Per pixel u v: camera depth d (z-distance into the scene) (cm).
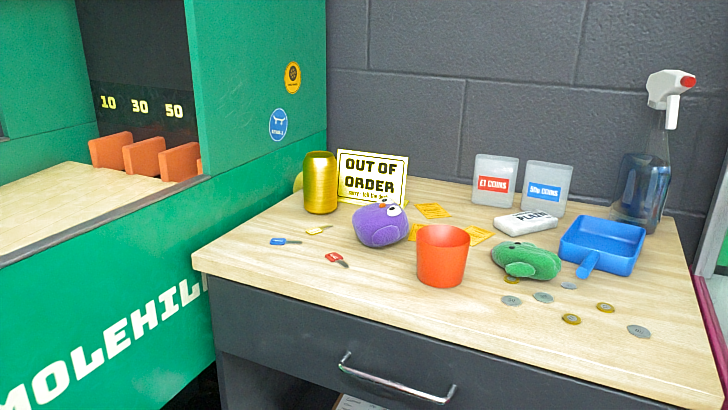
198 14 77.8
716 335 76.8
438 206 103.0
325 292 72.9
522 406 65.3
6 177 108.7
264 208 103.8
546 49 100.6
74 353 68.1
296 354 79.9
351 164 103.3
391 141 121.7
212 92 83.7
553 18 98.2
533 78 103.4
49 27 111.4
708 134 93.9
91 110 124.3
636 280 76.7
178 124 114.8
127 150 109.7
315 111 115.9
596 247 86.3
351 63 119.2
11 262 58.0
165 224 79.3
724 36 88.0
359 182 103.4
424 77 113.0
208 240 89.4
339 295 72.1
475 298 71.4
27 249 60.3
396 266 79.7
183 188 81.2
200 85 81.1
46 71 112.5
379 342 71.8
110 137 117.4
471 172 115.9
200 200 85.7
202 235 87.7
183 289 85.7
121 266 72.8
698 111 93.3
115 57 116.0
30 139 111.9
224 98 86.7
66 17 114.5
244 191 96.6
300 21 103.8
